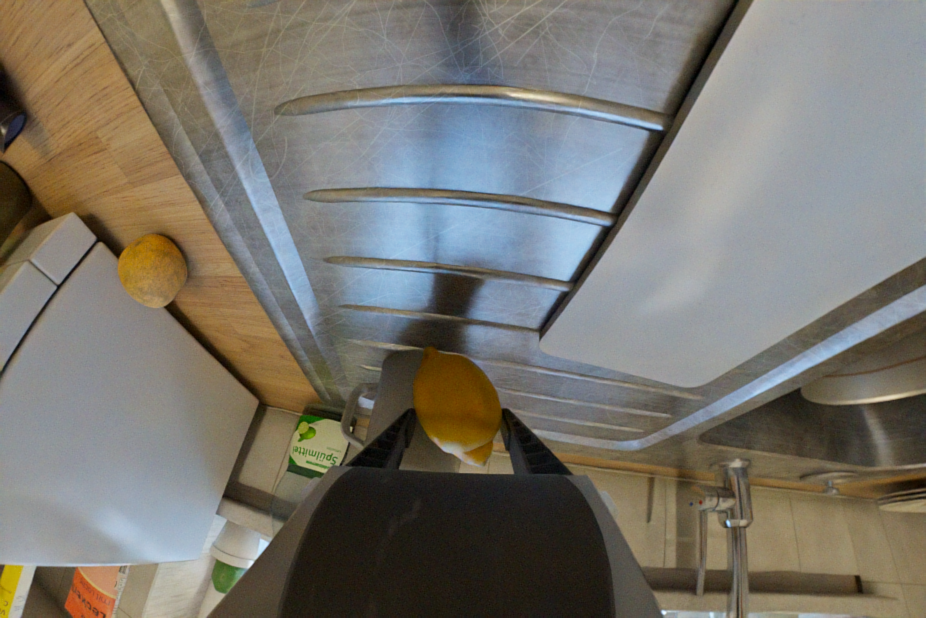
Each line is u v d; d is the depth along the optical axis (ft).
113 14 0.197
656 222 0.260
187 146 0.383
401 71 0.253
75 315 0.585
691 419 0.592
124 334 0.729
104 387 0.691
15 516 0.460
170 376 0.915
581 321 0.464
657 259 0.299
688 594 0.665
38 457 0.524
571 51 0.171
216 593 1.721
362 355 0.889
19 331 0.464
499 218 0.386
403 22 0.203
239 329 0.937
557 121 0.240
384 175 0.387
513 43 0.188
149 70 0.272
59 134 0.382
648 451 0.832
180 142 0.376
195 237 0.595
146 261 0.541
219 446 1.214
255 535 1.477
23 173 0.482
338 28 0.222
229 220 0.517
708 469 0.794
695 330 0.355
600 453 0.976
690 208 0.220
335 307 0.716
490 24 0.179
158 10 0.200
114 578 0.877
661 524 0.917
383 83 0.271
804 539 0.564
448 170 0.350
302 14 0.213
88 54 0.249
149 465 0.865
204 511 1.155
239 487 1.516
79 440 0.630
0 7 0.165
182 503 1.025
